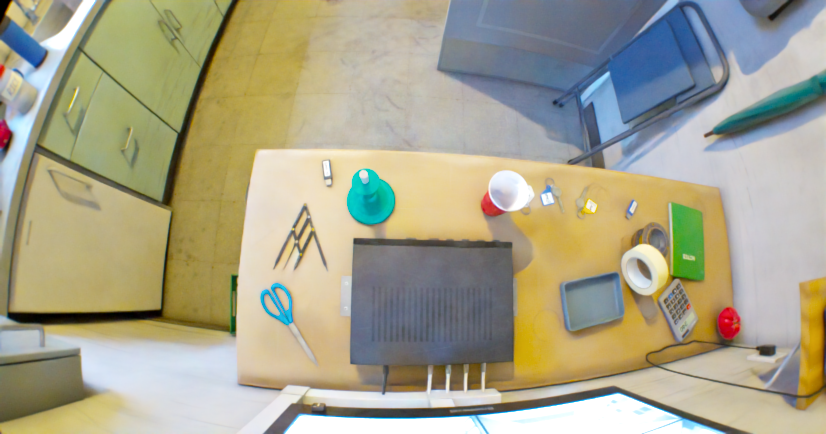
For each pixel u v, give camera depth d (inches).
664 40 35.18
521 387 23.31
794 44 17.34
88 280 27.86
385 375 21.08
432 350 21.20
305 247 23.39
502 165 27.00
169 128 44.93
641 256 23.43
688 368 22.41
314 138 55.67
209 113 54.02
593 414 11.10
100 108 27.95
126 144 34.58
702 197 29.99
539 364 23.87
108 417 9.98
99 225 30.25
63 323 23.75
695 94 32.34
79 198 26.26
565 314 24.44
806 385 9.06
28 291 17.65
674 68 34.29
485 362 21.47
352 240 24.09
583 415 11.16
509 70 60.18
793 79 18.67
